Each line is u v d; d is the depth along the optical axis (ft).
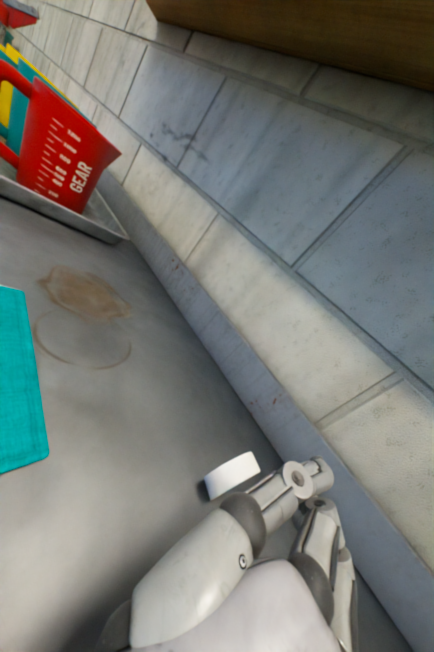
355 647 0.222
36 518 0.384
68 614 0.336
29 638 0.301
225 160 1.395
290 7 0.969
